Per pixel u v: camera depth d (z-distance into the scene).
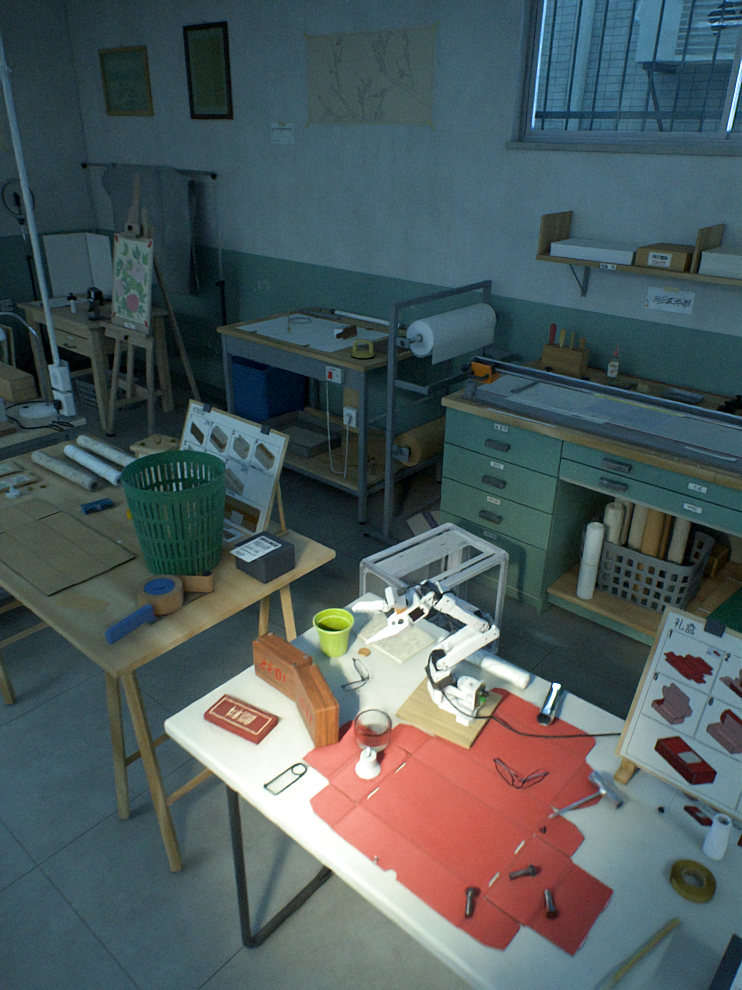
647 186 3.038
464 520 3.198
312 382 4.691
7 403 3.007
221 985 1.767
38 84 5.190
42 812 2.203
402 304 3.136
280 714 1.548
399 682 1.642
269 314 4.830
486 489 3.060
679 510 2.534
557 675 2.786
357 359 3.515
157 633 1.737
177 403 5.438
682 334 3.141
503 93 3.307
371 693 1.609
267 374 4.466
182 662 2.825
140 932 1.880
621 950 1.112
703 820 1.323
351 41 3.735
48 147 5.368
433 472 4.333
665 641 1.368
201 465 2.034
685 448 2.535
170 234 4.852
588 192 3.204
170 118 4.832
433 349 3.203
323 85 3.939
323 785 1.383
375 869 1.228
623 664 2.848
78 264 5.313
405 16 3.496
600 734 1.502
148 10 4.631
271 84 4.174
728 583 3.010
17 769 2.348
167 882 2.005
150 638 1.719
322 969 1.804
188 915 1.922
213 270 5.058
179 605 1.818
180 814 2.203
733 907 1.176
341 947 1.853
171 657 2.850
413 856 1.247
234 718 1.510
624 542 3.087
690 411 2.428
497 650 2.859
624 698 2.678
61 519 2.213
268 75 4.167
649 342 3.245
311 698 1.446
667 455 2.525
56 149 5.415
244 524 2.102
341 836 1.280
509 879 1.211
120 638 1.690
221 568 1.994
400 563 2.620
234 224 4.766
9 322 5.540
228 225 4.807
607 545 2.955
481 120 3.418
